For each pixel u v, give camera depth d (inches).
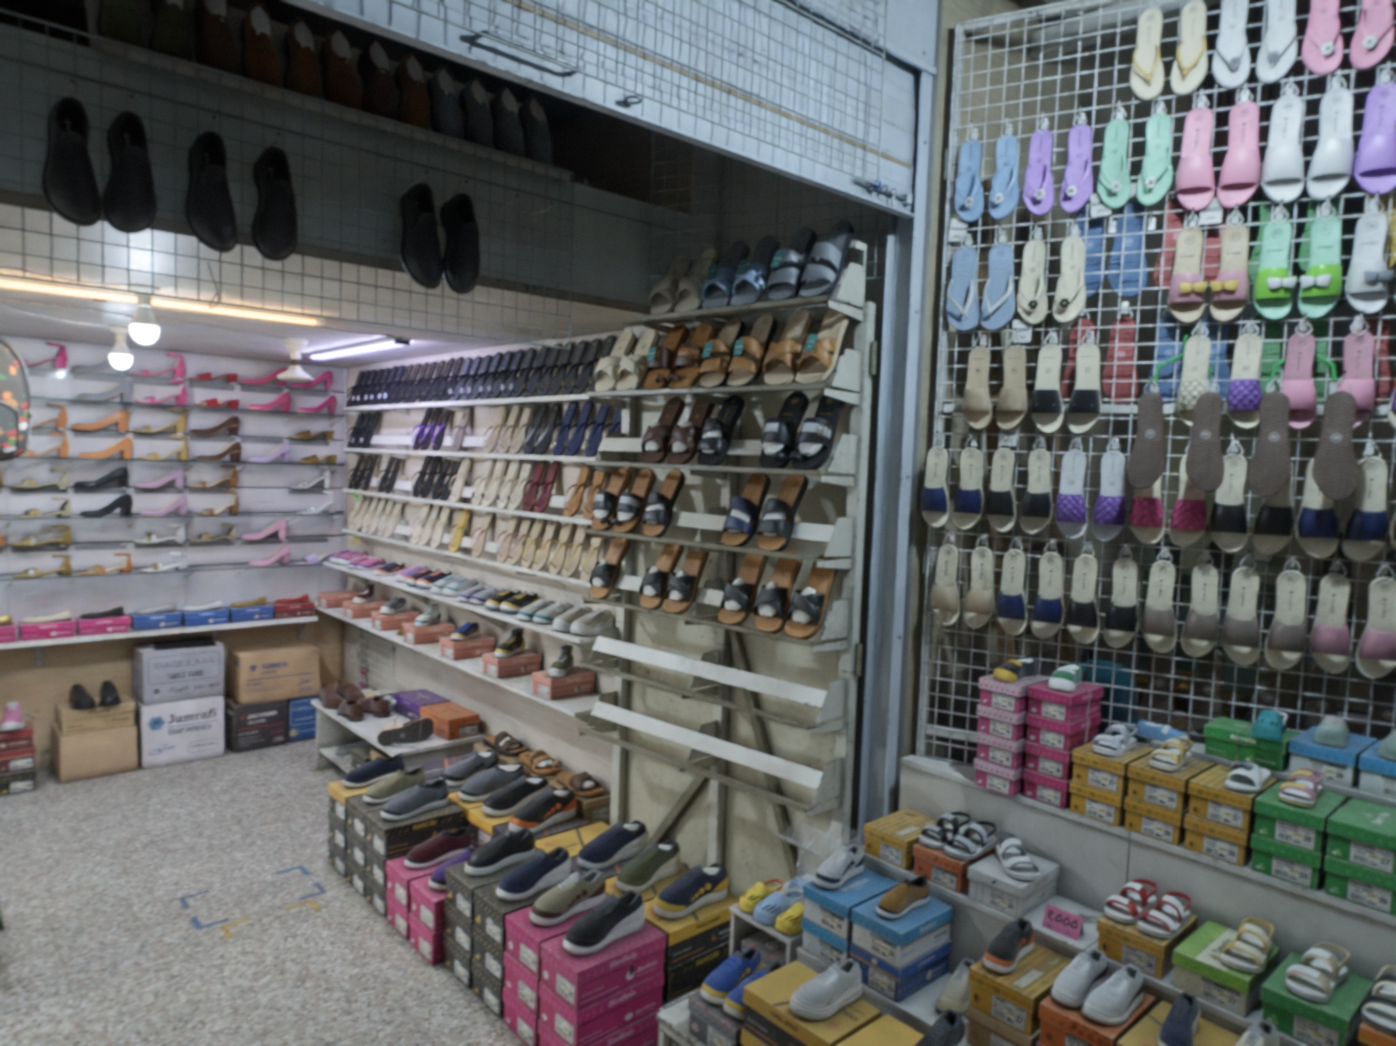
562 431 151.36
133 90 84.45
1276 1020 72.06
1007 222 118.73
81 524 196.45
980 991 81.70
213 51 89.26
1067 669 96.07
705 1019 93.59
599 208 120.12
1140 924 80.41
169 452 201.85
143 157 79.56
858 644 110.94
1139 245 97.94
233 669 213.12
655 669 136.81
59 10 120.76
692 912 115.05
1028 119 120.23
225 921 135.48
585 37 75.24
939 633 115.52
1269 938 76.77
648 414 136.22
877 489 111.15
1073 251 98.98
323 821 172.93
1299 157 87.57
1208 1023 75.12
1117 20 110.57
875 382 114.04
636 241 124.61
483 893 118.06
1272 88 177.56
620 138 143.40
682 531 132.10
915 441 109.77
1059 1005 76.91
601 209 120.35
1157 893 86.65
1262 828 79.93
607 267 121.72
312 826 170.48
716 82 85.33
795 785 119.37
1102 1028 73.93
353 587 231.58
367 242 100.03
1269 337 92.61
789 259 107.78
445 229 102.17
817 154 95.17
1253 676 235.60
